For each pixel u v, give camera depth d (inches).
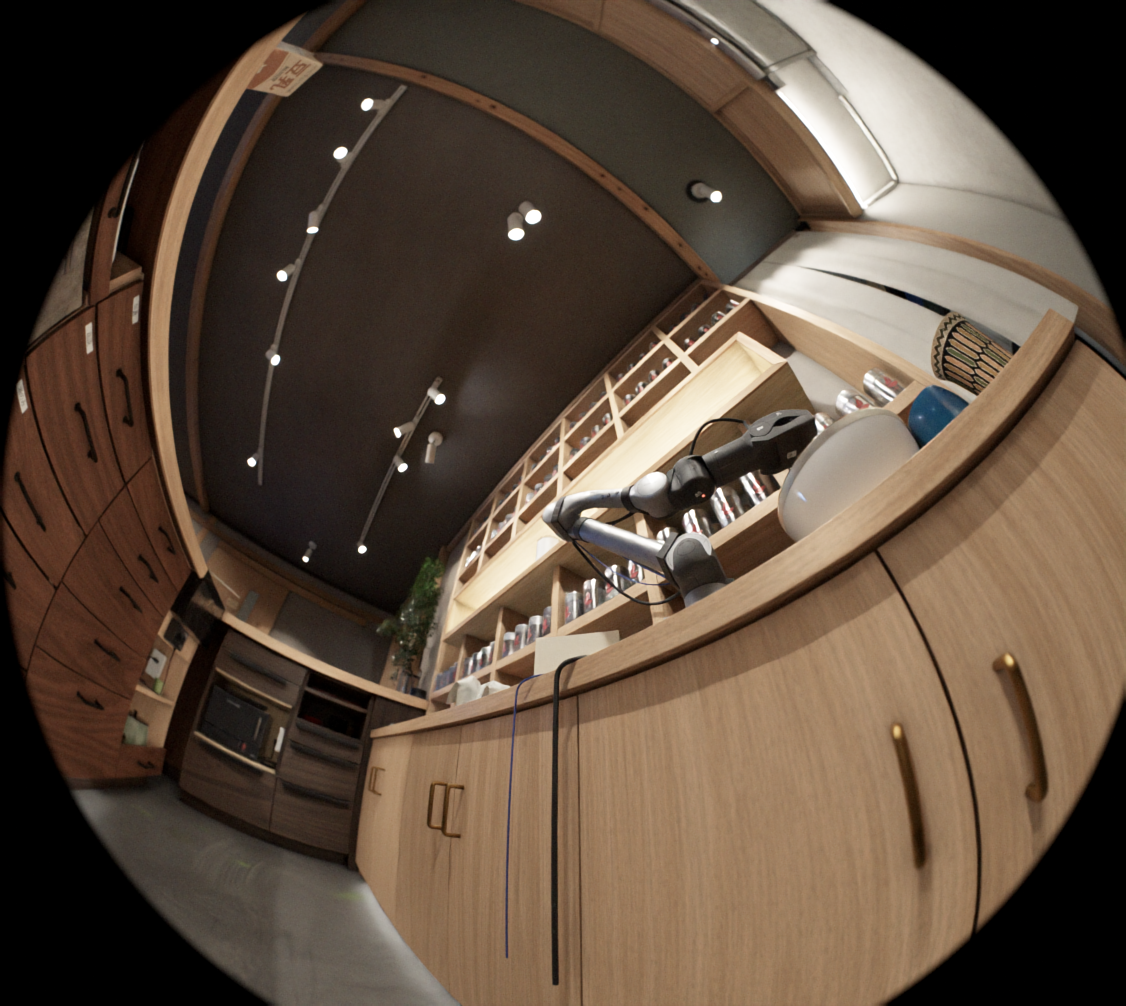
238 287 41.03
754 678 9.14
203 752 21.24
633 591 29.30
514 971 5.83
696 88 21.66
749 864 5.40
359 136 25.75
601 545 23.82
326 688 54.00
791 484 12.30
